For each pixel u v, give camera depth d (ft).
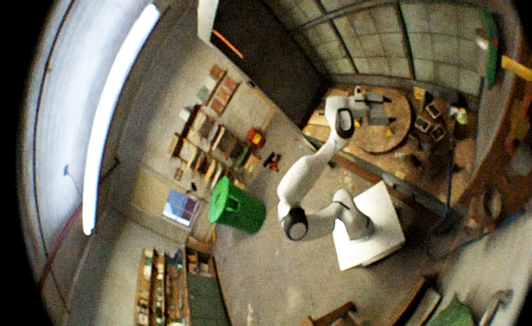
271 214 8.543
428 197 1.971
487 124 0.746
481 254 0.734
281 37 4.065
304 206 7.159
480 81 0.881
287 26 3.890
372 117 1.832
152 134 8.491
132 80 5.541
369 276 3.961
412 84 2.517
